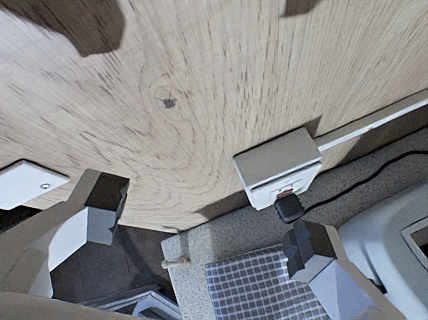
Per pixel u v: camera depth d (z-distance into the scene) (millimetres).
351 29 144
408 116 366
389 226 274
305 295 379
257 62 142
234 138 218
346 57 169
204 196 347
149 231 1470
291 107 205
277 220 482
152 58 114
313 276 96
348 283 84
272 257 394
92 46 98
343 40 151
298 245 100
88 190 79
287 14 119
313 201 480
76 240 79
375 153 484
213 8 103
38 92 107
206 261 484
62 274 1494
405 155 465
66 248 76
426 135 472
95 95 121
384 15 143
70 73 105
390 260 263
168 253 505
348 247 353
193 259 491
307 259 90
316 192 484
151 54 112
